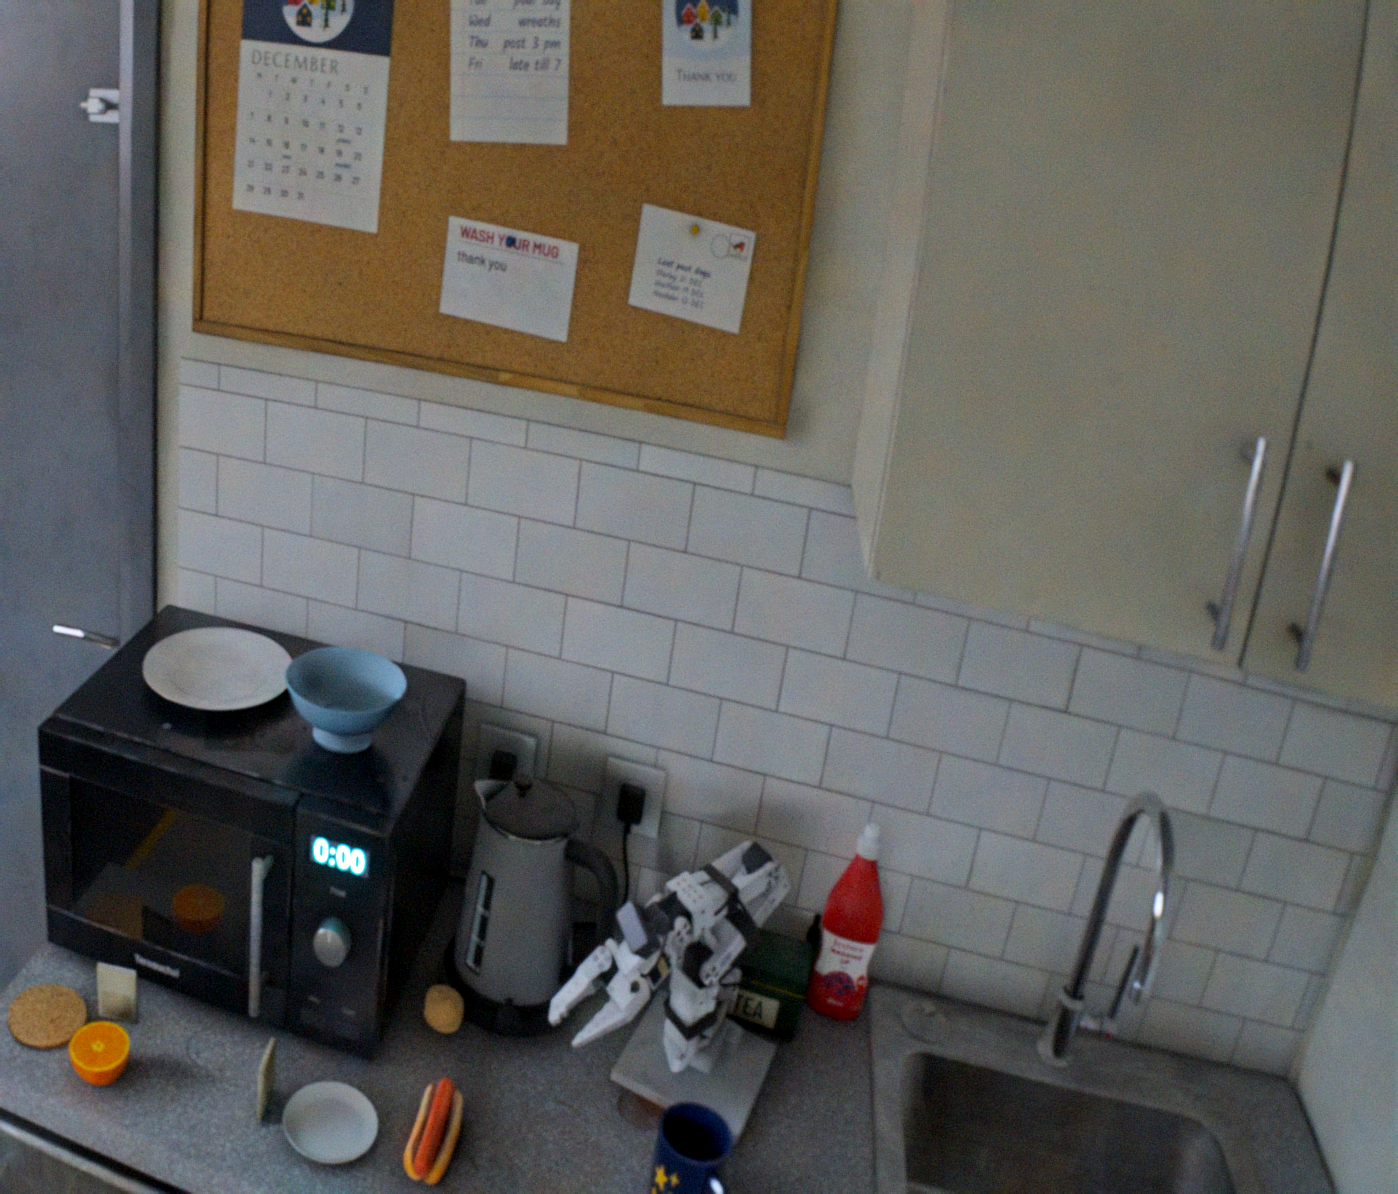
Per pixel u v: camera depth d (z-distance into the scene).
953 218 1.025
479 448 1.582
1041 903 1.453
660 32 1.344
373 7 1.461
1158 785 1.353
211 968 1.452
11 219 1.940
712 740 1.571
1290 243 0.905
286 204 1.577
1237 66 0.886
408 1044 1.453
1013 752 1.418
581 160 1.421
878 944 1.557
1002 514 1.078
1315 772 1.264
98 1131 1.326
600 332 1.471
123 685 1.542
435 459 1.610
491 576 1.626
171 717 1.482
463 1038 1.465
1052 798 1.413
